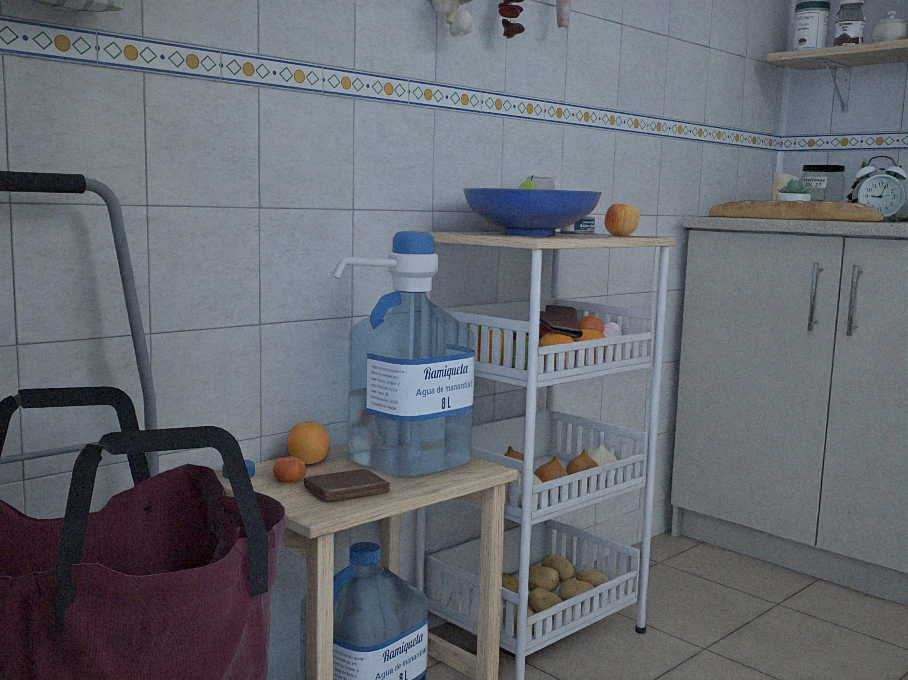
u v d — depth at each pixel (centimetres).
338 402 171.0
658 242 181.3
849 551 219.4
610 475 184.0
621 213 183.4
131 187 137.6
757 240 229.2
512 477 157.6
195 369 149.2
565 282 213.8
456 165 184.3
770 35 265.3
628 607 210.6
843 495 219.2
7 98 123.9
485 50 185.7
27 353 130.2
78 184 124.5
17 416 130.4
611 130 218.5
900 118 252.7
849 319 210.2
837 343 216.9
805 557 232.6
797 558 234.2
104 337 138.0
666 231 240.7
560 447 208.2
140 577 99.3
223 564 105.8
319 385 167.3
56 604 96.5
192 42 141.4
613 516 240.9
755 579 228.7
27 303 129.3
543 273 207.8
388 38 168.0
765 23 262.4
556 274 206.2
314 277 163.4
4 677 98.9
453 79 180.6
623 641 194.0
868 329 211.4
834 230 212.8
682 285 249.7
